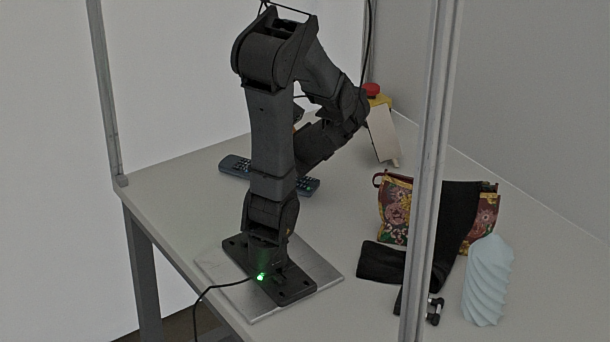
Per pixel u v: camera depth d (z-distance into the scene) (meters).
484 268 1.200
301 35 1.144
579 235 1.454
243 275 1.332
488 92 1.559
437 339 1.232
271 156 1.221
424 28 1.654
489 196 1.341
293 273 1.324
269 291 1.286
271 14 1.191
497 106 1.551
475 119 1.613
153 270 1.683
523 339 1.236
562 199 1.487
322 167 1.623
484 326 1.257
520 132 1.522
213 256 1.371
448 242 1.365
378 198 1.387
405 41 1.717
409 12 1.677
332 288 1.323
